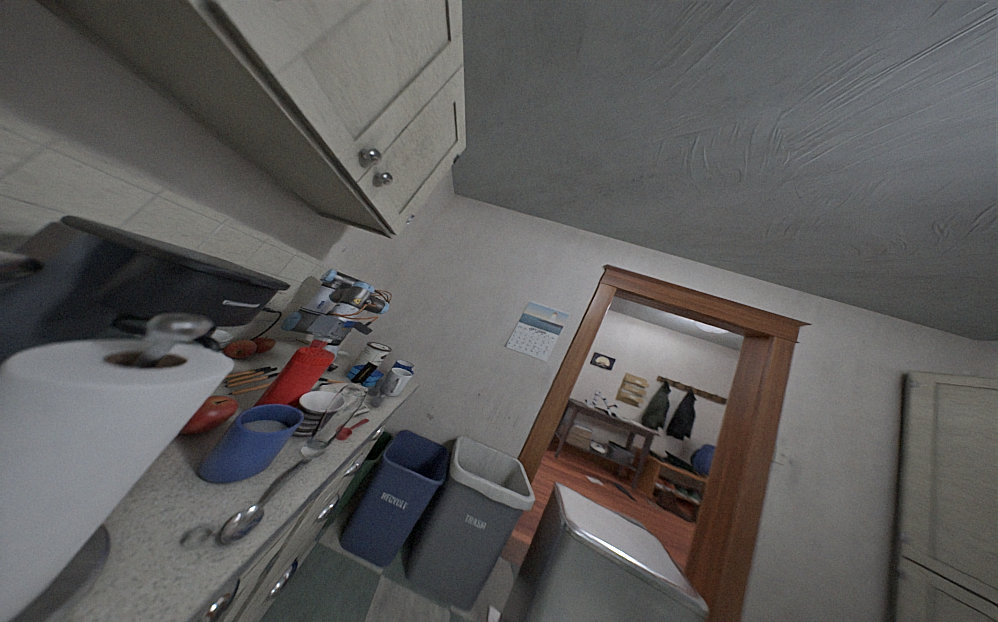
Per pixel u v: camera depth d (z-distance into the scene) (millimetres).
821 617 972
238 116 364
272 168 520
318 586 728
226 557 208
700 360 2871
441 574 822
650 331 2991
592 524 744
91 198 354
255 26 227
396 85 417
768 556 1033
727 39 570
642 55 649
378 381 671
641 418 2698
